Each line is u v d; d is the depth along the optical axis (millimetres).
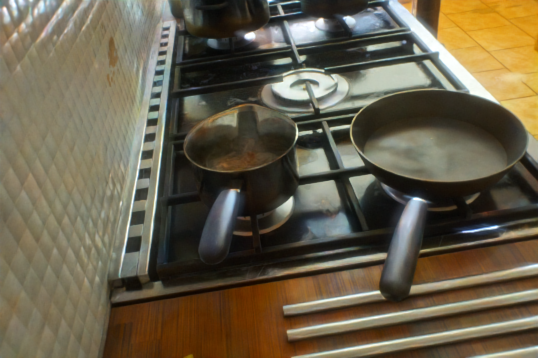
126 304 569
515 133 637
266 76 996
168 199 655
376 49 1041
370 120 710
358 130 684
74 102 560
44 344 401
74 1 617
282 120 645
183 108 928
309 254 602
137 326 539
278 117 649
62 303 446
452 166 635
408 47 1032
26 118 434
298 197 689
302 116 806
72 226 498
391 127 721
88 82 621
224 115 666
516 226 589
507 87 2609
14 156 402
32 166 431
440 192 580
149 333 530
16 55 434
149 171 772
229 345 508
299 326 517
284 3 1247
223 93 958
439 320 505
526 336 480
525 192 648
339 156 708
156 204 676
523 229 584
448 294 529
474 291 528
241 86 907
